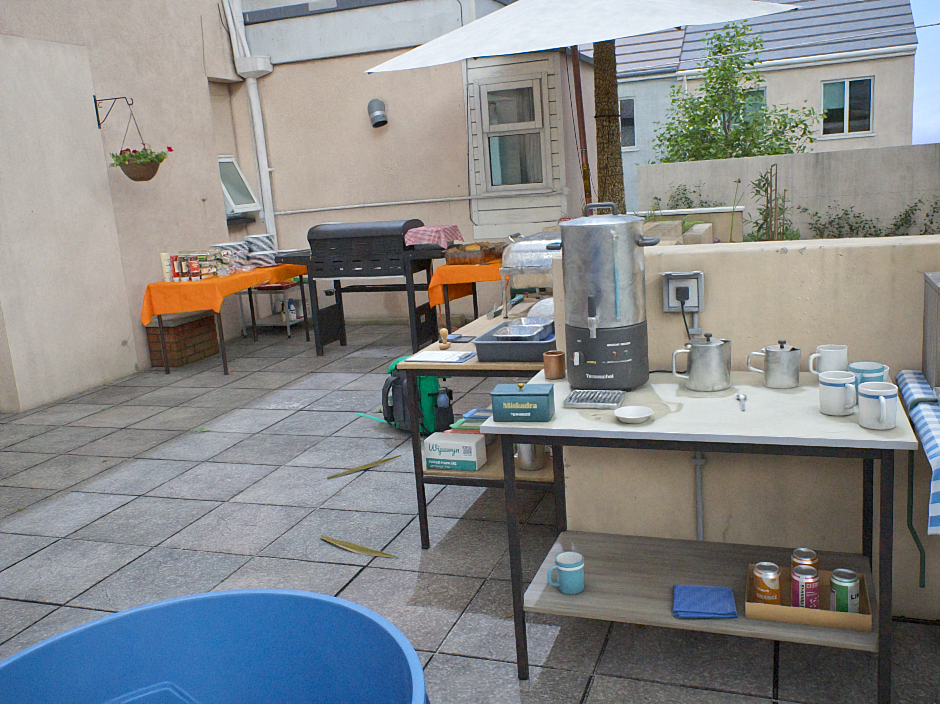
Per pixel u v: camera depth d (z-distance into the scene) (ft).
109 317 21.500
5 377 19.006
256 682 4.393
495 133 24.565
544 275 12.369
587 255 7.675
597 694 7.523
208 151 25.152
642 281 7.857
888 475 6.378
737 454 8.644
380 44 25.001
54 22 19.989
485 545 10.624
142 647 4.255
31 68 19.370
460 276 19.103
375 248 21.554
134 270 22.325
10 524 12.561
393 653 3.822
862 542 8.170
